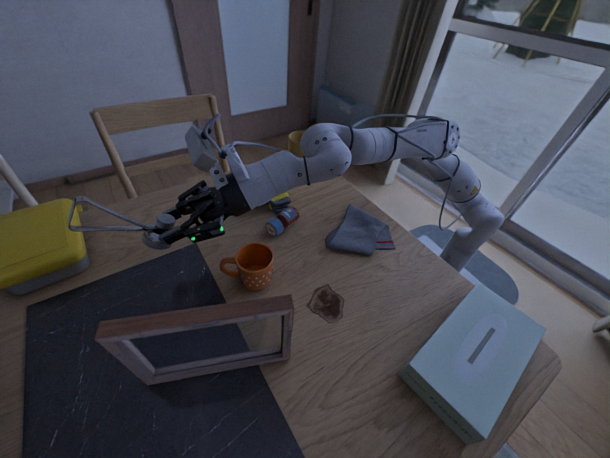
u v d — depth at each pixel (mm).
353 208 694
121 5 1462
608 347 1238
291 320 343
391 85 1768
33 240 502
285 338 379
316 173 480
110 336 288
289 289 532
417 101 1611
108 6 1438
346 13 1992
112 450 348
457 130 614
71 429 360
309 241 624
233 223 651
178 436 361
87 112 1666
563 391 1097
